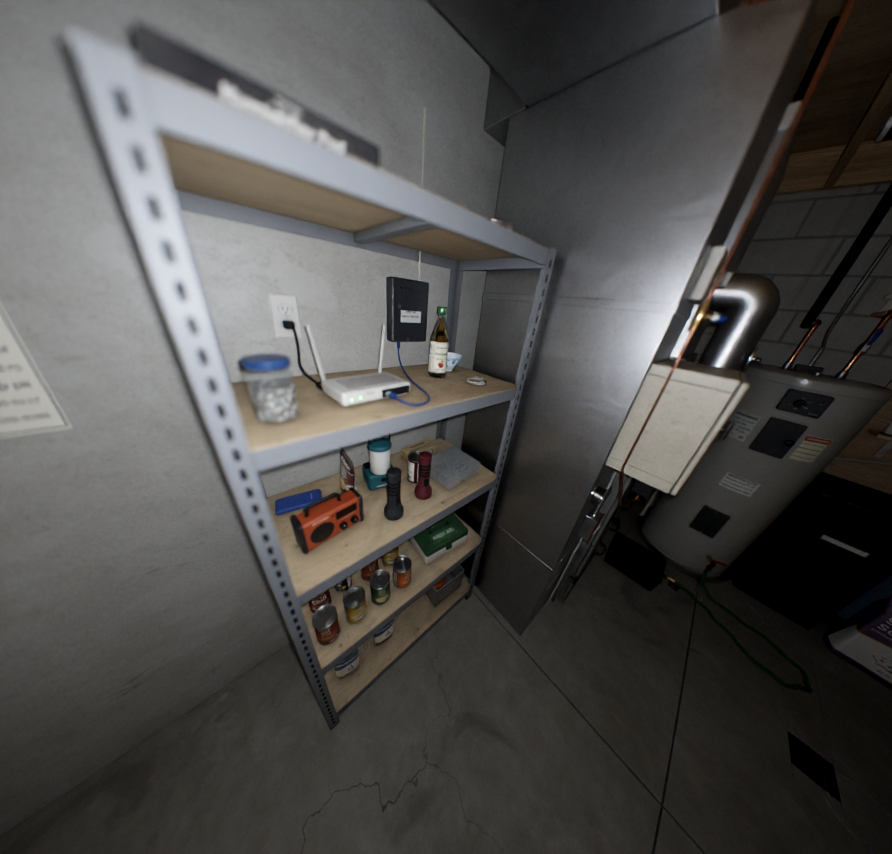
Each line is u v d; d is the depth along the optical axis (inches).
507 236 22.13
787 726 42.99
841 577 52.72
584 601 60.24
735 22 16.34
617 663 49.63
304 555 26.42
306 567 25.29
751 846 32.03
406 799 33.50
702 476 64.01
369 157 15.08
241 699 40.31
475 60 28.64
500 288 35.70
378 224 23.34
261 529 17.78
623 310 25.55
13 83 13.28
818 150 51.31
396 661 44.97
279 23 18.60
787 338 61.69
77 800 30.38
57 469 20.40
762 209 31.77
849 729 43.04
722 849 31.74
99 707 29.67
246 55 18.27
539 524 40.46
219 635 37.00
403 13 22.93
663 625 56.82
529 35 19.97
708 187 19.32
